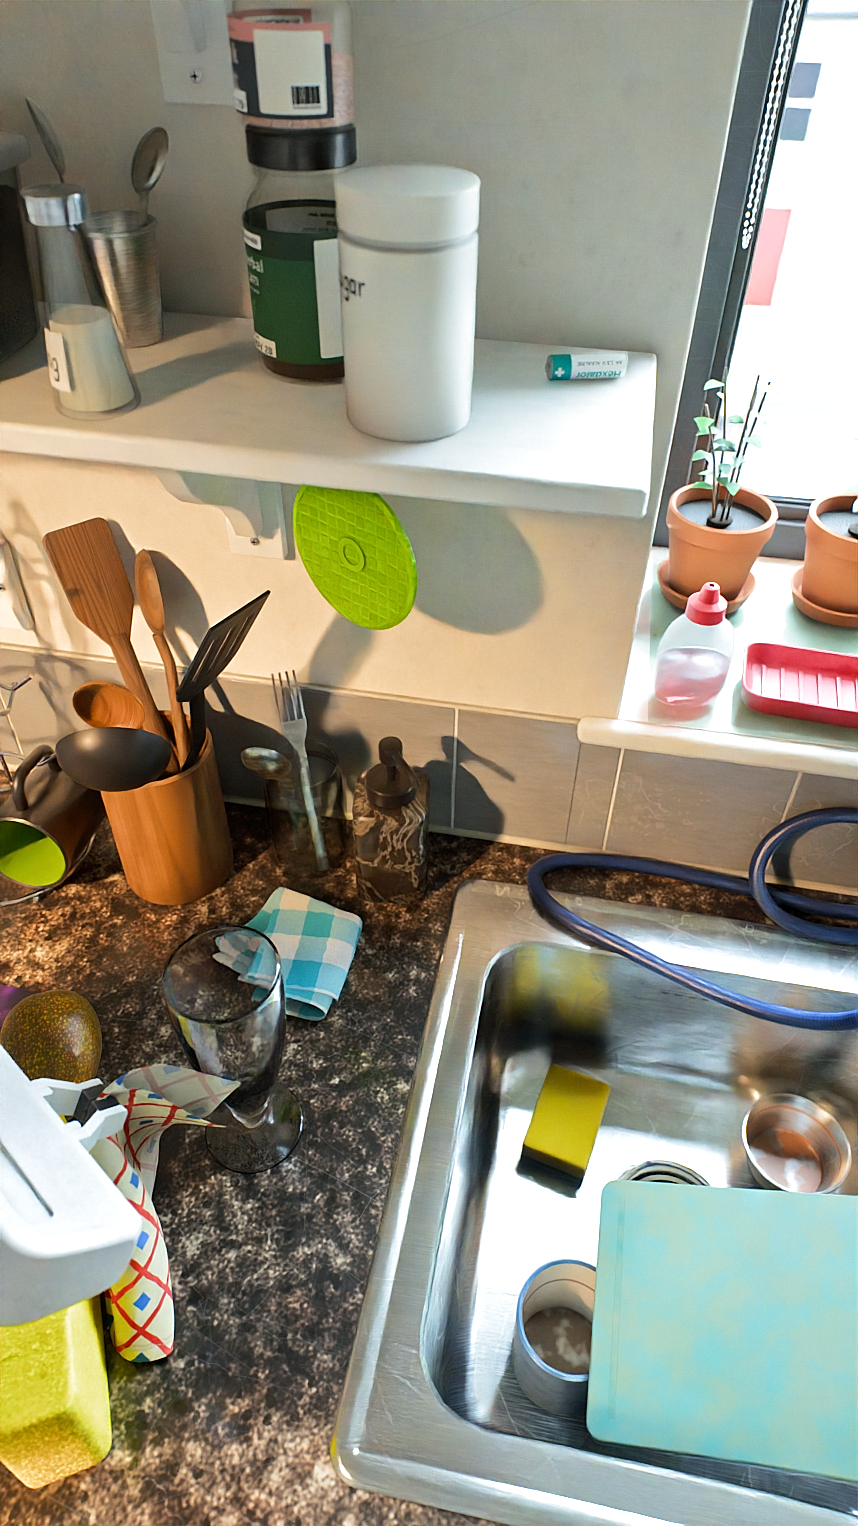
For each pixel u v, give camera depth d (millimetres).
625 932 888
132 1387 620
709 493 967
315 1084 775
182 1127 748
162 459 543
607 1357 685
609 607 784
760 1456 622
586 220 606
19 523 837
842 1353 654
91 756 678
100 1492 580
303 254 541
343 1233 693
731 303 909
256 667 895
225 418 558
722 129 562
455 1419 609
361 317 503
